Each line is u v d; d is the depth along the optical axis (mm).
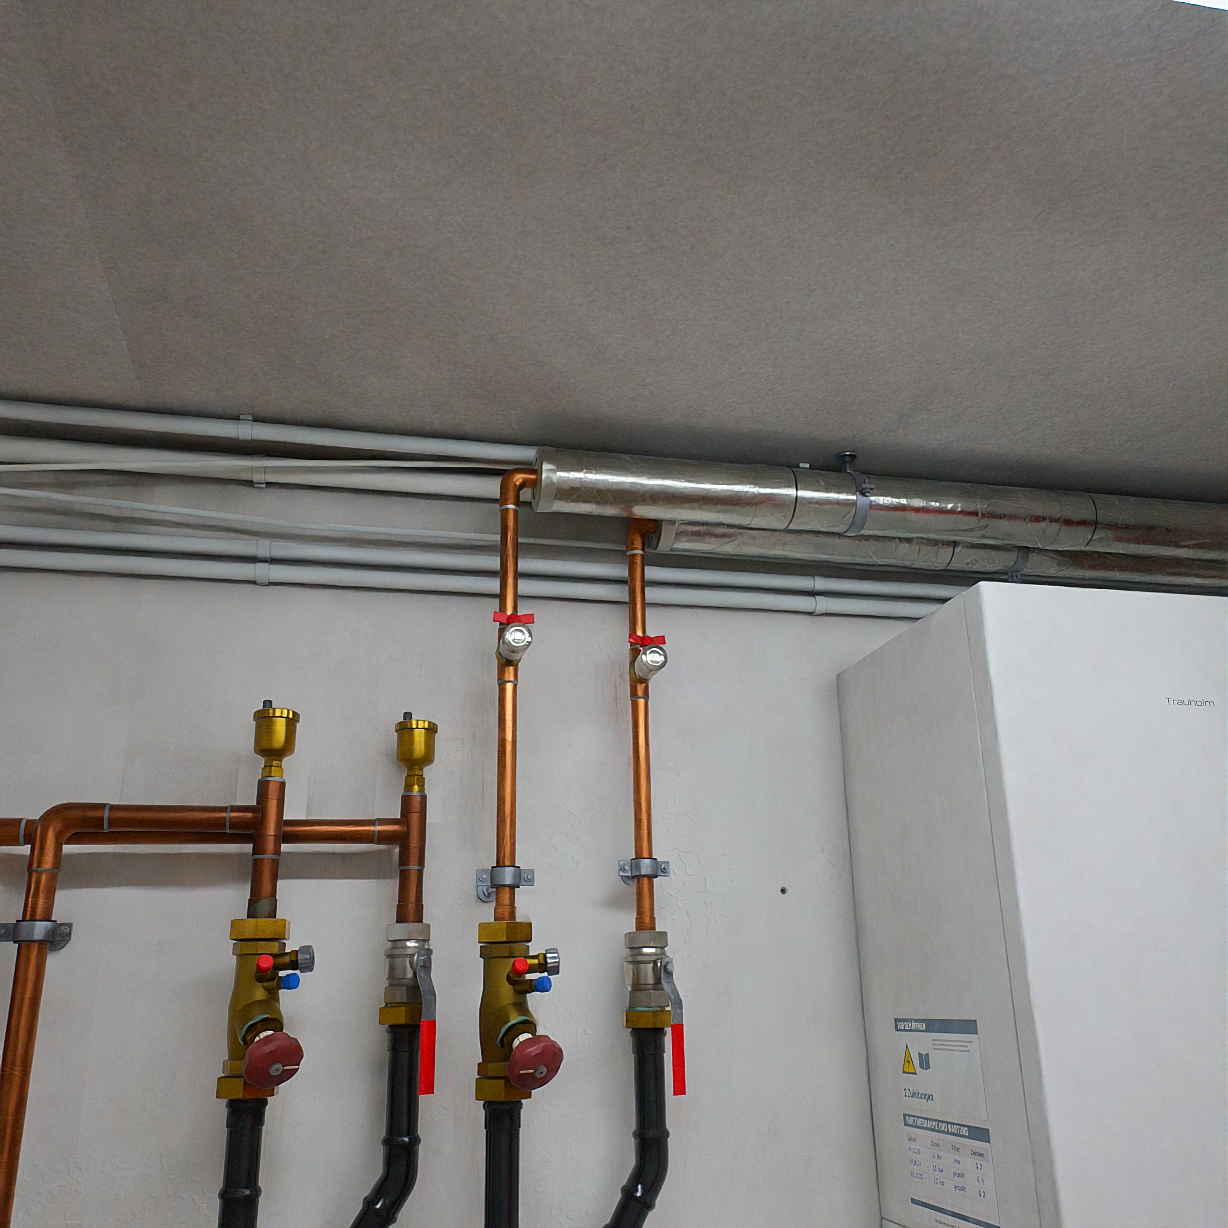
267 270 1138
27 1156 1232
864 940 1478
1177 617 1295
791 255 1132
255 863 1266
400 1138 1238
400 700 1468
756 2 844
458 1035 1363
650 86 919
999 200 1060
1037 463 1583
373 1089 1325
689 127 964
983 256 1138
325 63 892
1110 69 913
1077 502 1559
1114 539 1575
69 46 873
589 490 1413
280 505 1511
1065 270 1163
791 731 1573
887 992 1410
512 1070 1156
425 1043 1243
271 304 1193
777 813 1533
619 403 1401
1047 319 1248
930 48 890
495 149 983
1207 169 1026
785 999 1460
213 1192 1260
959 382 1368
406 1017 1264
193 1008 1310
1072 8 858
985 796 1219
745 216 1073
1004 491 1544
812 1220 1387
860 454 1547
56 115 939
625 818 1485
